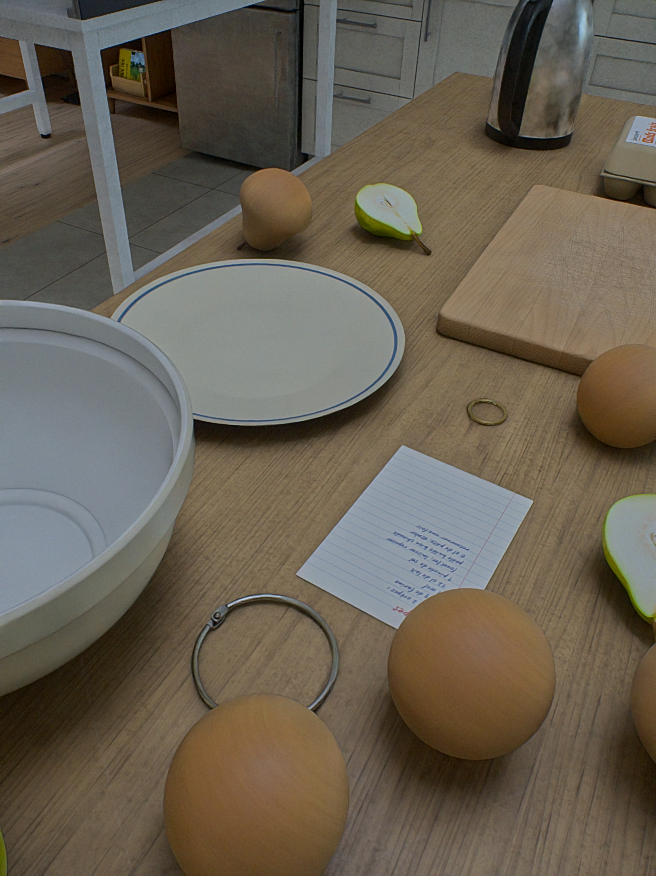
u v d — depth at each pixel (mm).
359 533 480
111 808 345
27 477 480
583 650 420
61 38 1650
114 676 397
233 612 431
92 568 297
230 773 276
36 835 335
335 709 387
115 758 363
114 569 308
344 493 510
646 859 336
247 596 432
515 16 987
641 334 642
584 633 429
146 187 3138
